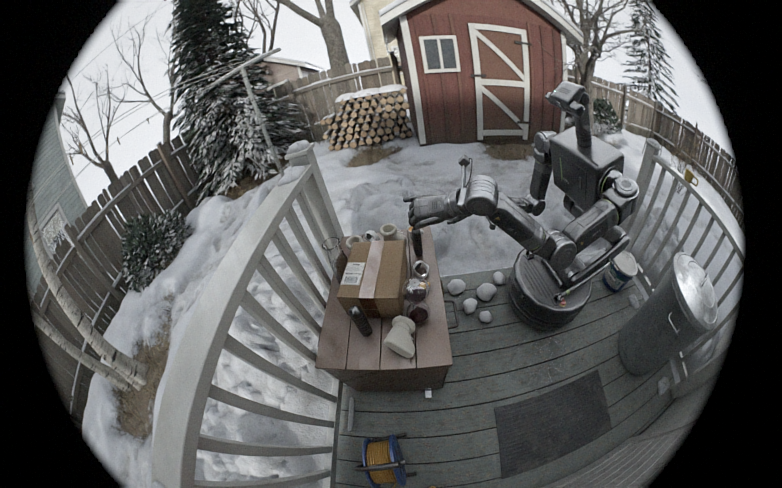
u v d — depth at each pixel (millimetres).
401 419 851
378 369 616
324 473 529
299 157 840
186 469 110
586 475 255
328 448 633
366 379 764
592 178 488
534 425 648
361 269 763
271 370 495
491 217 456
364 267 770
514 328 1078
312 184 929
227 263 461
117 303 1540
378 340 691
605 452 326
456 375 972
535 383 813
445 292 1369
